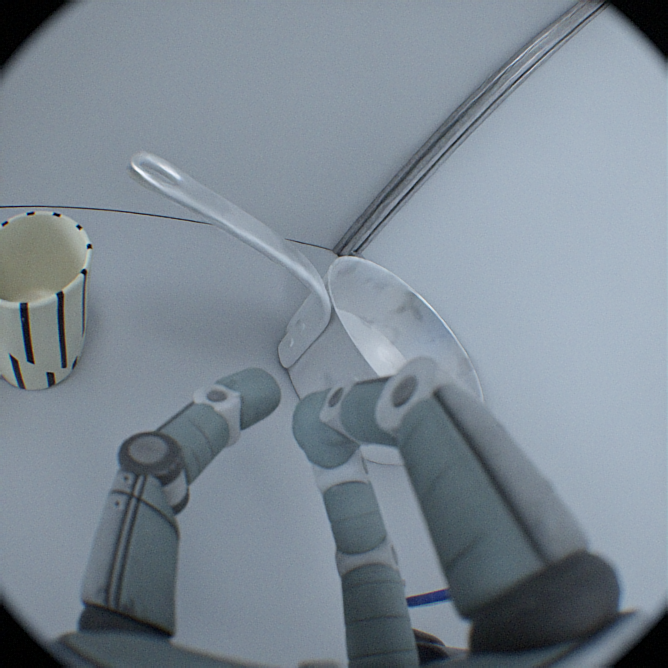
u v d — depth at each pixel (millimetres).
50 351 109
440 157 391
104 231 220
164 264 249
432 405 52
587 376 295
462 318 403
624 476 245
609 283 271
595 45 173
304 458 218
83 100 129
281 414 232
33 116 101
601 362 283
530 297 342
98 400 145
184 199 125
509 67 278
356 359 211
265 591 133
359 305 382
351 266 323
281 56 200
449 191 400
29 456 93
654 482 208
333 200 409
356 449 100
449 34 223
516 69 271
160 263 246
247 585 130
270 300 315
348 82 256
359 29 197
